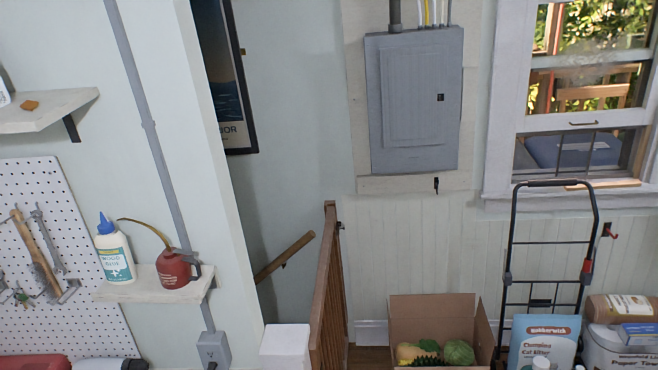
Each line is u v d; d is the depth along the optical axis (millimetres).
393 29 1671
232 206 1108
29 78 936
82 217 1092
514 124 1897
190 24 913
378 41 1670
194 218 1072
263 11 1763
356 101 1886
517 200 2048
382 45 1675
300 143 2021
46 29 884
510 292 2323
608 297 2169
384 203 2132
